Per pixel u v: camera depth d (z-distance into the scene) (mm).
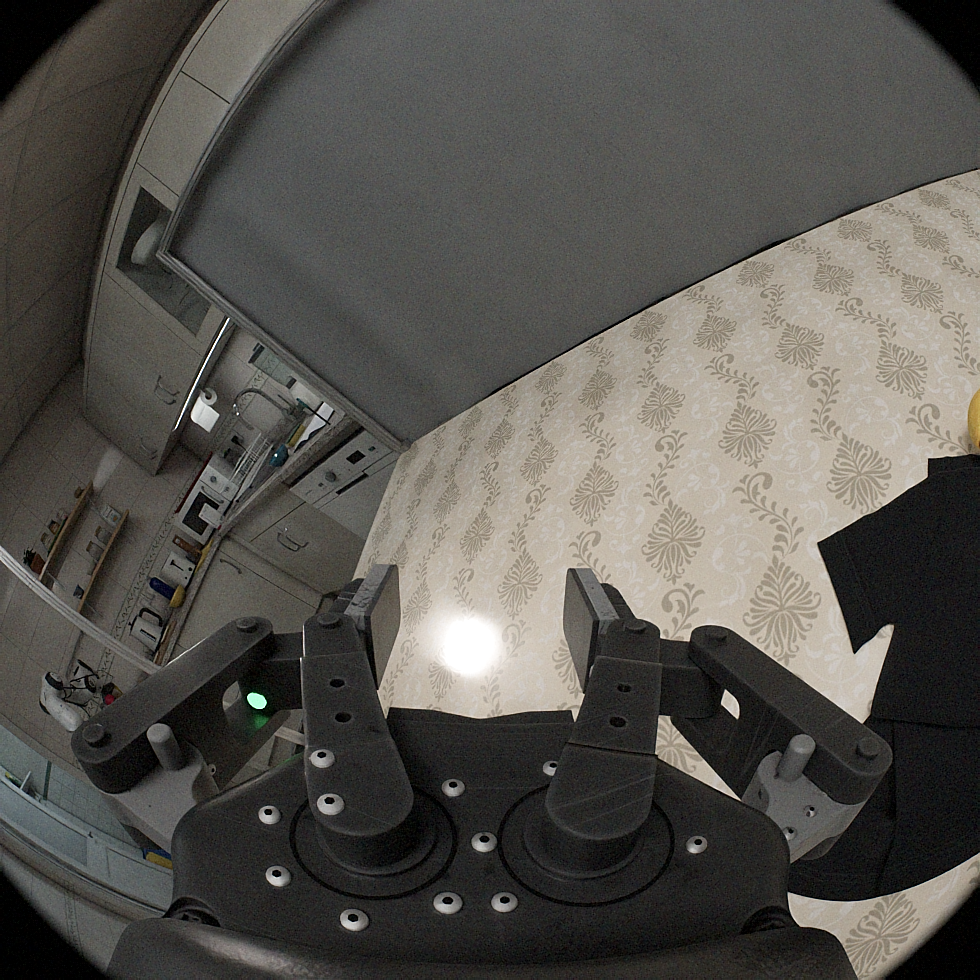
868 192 409
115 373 1723
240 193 610
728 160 475
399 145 546
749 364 474
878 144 331
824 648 261
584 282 696
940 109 186
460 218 639
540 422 725
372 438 1404
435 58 423
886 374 322
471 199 611
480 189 596
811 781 50
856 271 403
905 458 275
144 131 763
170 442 2295
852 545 281
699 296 618
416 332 832
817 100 331
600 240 633
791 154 423
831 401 364
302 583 2553
